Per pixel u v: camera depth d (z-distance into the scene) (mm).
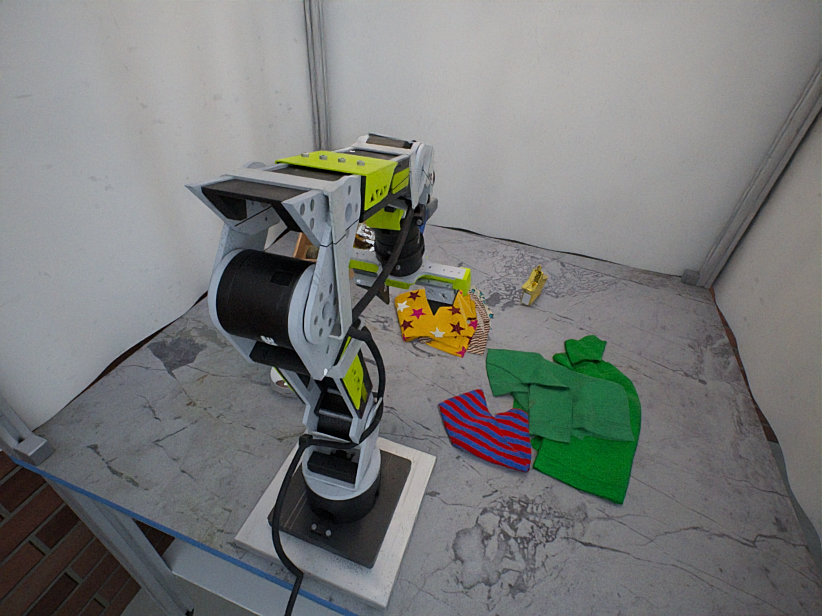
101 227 664
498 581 505
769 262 832
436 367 777
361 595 470
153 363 750
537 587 502
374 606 472
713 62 820
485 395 731
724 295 959
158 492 568
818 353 641
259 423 662
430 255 1093
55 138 573
